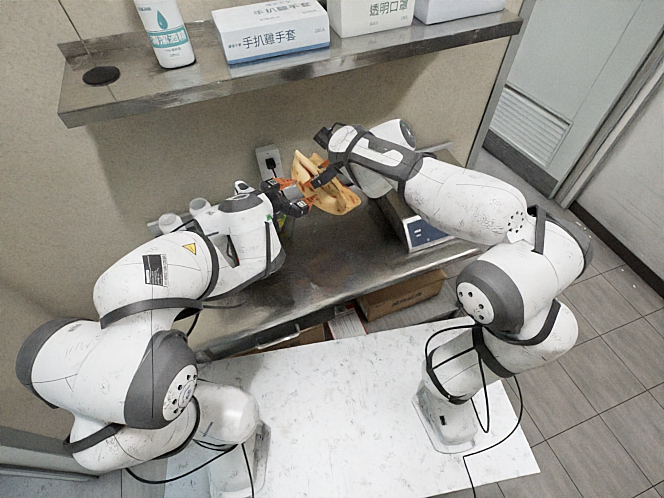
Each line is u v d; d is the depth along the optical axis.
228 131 1.080
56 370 0.407
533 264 0.478
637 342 1.826
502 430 0.999
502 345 0.576
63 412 1.292
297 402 1.053
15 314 1.213
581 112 2.001
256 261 0.731
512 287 0.465
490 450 0.970
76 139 0.941
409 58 1.113
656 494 1.446
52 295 1.329
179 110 0.980
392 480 0.933
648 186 1.871
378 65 1.093
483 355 0.618
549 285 0.480
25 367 0.415
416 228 1.171
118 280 0.427
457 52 1.159
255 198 0.734
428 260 1.182
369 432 1.002
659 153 1.777
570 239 0.505
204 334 1.040
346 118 1.199
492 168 2.636
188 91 0.724
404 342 1.157
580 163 2.168
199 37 0.850
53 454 1.179
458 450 0.964
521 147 2.462
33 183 0.988
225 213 0.721
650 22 1.581
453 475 0.938
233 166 1.183
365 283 1.133
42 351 0.418
